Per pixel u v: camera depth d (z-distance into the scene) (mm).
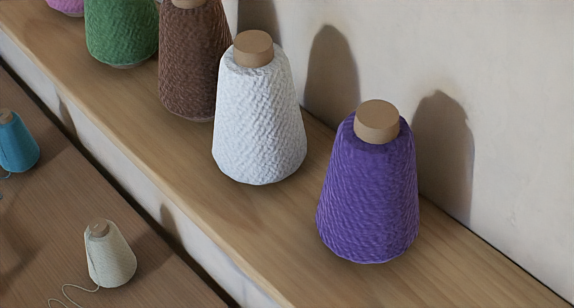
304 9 686
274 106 622
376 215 573
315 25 686
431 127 631
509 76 529
